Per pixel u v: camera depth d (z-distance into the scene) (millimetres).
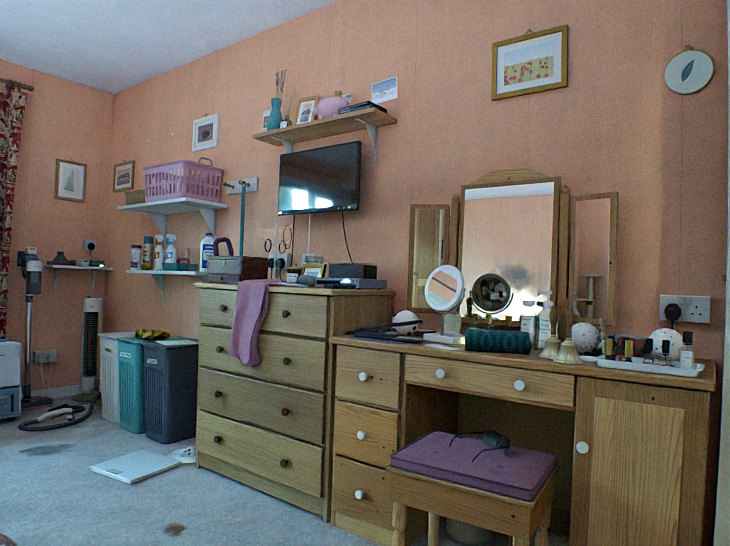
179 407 2760
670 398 1212
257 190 2834
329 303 1911
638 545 1238
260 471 2091
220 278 2323
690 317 1551
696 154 1580
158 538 1722
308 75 2631
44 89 3500
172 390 2718
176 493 2098
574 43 1818
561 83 1829
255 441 2113
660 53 1646
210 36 2934
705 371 1293
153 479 2232
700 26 1575
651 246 1654
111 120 3913
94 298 3601
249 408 2141
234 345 2114
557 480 1790
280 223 2725
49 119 3536
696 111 1581
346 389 1825
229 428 2219
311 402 1926
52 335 3596
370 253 2355
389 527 1697
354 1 2456
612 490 1281
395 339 1761
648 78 1668
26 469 2256
